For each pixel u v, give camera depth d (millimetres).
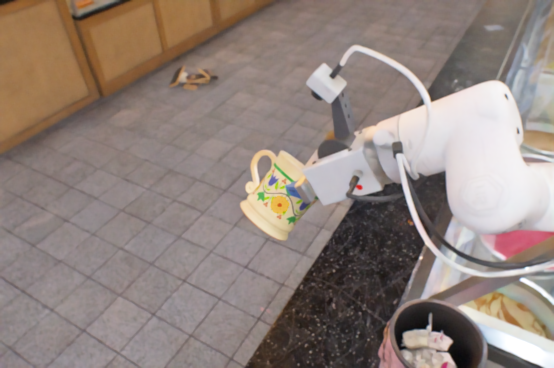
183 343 1713
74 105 3107
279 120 2965
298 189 531
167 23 3617
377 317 861
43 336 1753
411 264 960
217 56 3810
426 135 407
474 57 1765
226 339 1719
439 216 1054
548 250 564
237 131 2875
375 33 4109
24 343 1731
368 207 1104
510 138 383
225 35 4182
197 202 2347
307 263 2002
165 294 1893
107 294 1902
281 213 586
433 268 860
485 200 372
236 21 4425
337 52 3801
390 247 999
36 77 2811
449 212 1005
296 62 3668
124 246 2116
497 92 393
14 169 2624
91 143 2816
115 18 3153
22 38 2653
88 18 2947
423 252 968
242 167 2574
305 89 3295
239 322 1776
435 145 424
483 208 373
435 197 1126
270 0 4853
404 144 442
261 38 4102
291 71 3543
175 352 1683
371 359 794
